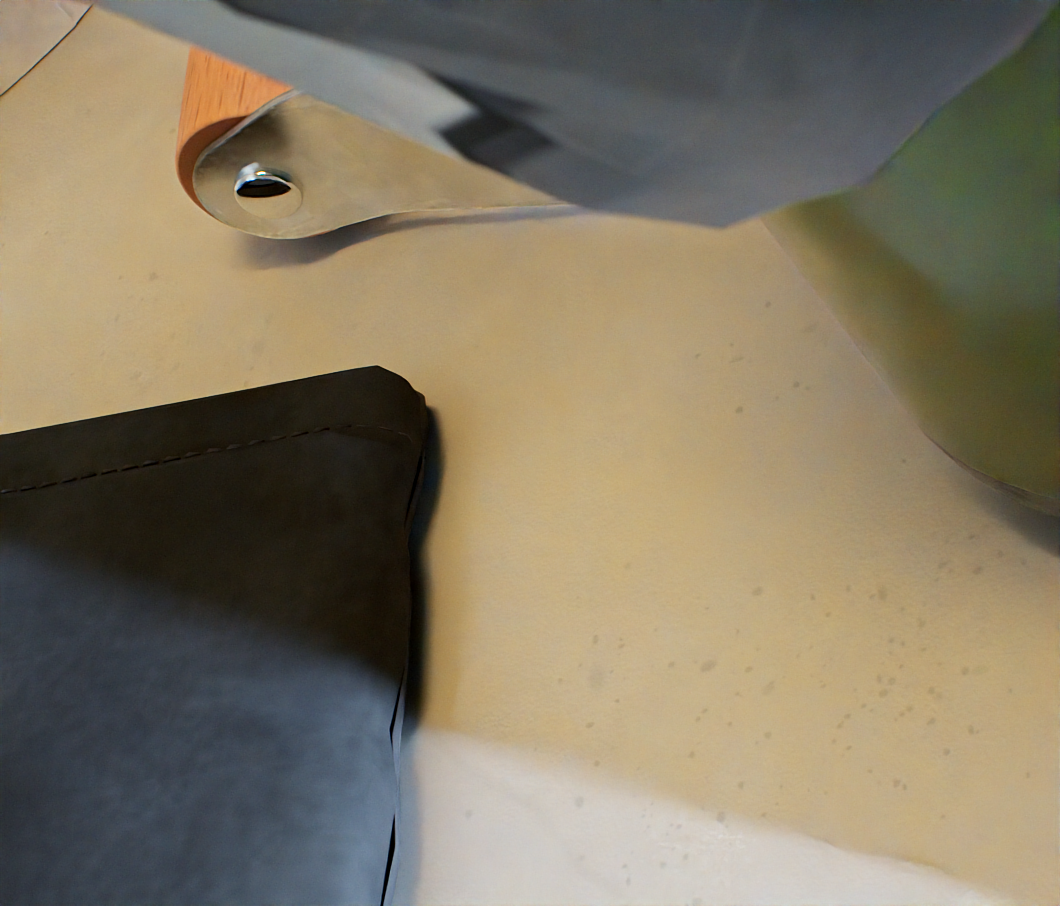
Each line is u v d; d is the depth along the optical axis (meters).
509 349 0.337
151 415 0.340
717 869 0.277
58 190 0.410
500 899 0.289
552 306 0.337
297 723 0.301
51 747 0.310
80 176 0.409
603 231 0.339
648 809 0.285
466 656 0.312
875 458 0.295
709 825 0.280
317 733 0.300
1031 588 0.275
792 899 0.270
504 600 0.313
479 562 0.319
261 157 0.350
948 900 0.260
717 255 0.326
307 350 0.358
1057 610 0.272
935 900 0.261
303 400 0.332
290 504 0.323
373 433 0.326
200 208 0.364
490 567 0.318
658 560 0.304
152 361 0.374
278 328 0.363
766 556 0.296
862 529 0.291
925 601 0.281
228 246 0.379
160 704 0.309
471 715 0.306
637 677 0.296
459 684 0.310
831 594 0.288
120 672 0.315
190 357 0.370
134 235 0.393
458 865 0.295
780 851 0.274
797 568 0.293
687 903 0.276
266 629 0.311
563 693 0.301
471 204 0.349
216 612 0.316
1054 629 0.271
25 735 0.313
